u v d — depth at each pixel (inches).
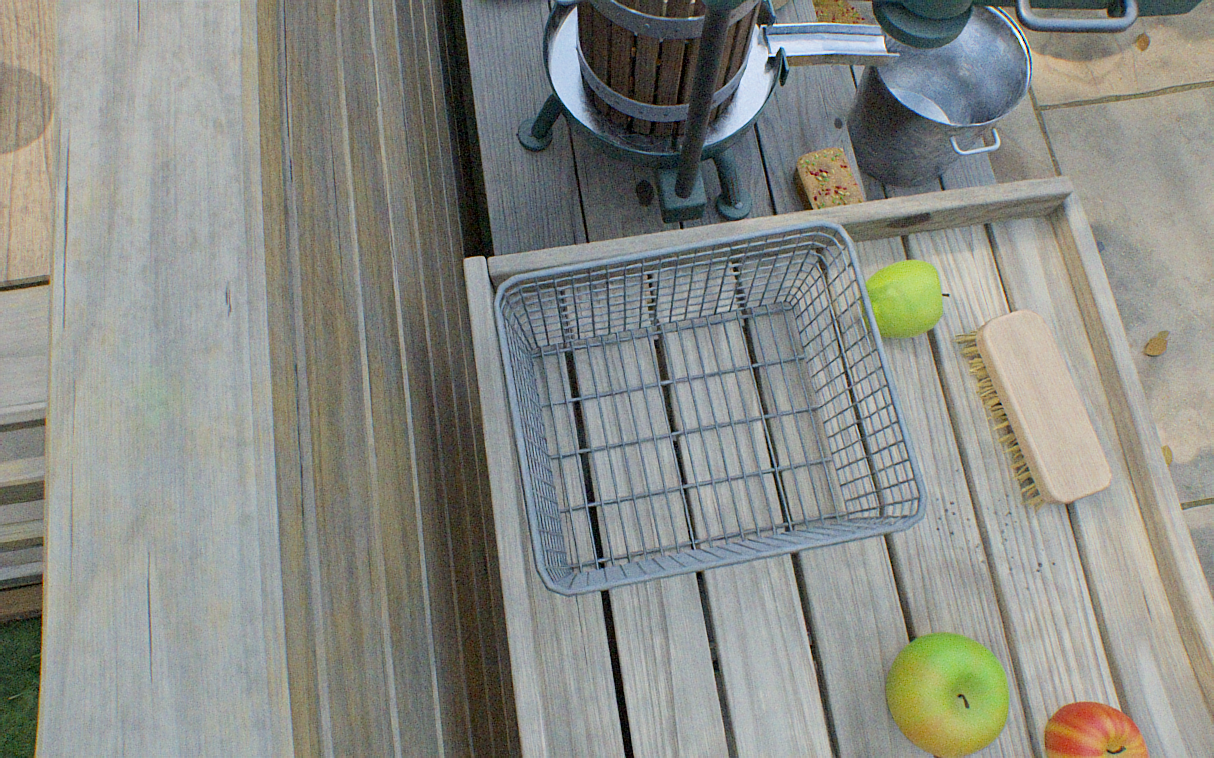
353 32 26.47
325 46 22.27
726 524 26.54
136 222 13.75
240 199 13.85
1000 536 26.46
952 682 22.70
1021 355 26.19
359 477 19.38
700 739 24.88
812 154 46.75
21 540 41.10
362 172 24.87
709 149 41.36
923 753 24.77
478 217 64.77
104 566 12.28
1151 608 25.83
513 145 48.64
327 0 23.22
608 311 26.38
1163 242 65.27
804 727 24.97
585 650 25.53
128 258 13.58
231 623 12.08
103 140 14.16
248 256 13.63
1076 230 27.95
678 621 25.76
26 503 59.70
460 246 48.60
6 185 31.38
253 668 11.91
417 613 23.37
